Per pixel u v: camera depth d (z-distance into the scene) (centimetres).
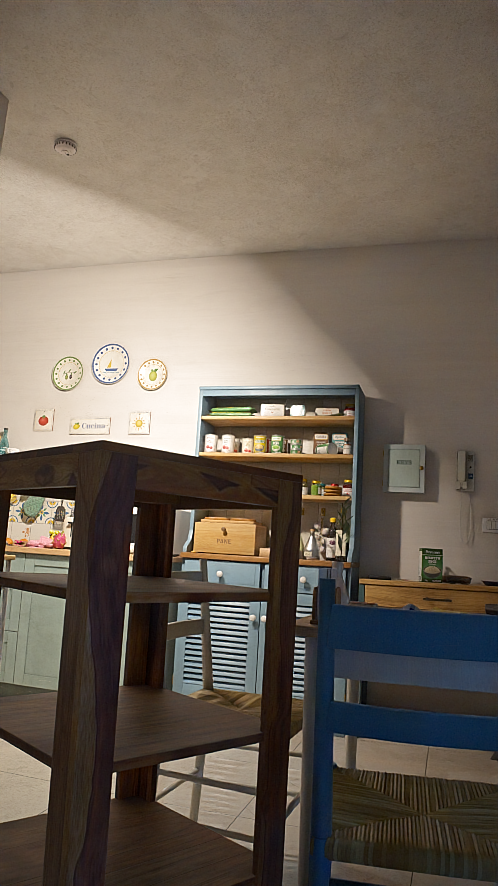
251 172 339.2
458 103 275.9
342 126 297.2
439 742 101.4
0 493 131.0
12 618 371.1
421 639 102.9
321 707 107.6
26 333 473.7
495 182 333.0
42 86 280.3
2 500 131.2
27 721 113.1
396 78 263.8
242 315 428.6
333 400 399.9
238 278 433.9
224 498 113.7
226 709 131.7
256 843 113.8
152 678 149.1
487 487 369.3
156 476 104.3
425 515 376.2
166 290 447.4
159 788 249.4
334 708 107.3
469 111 280.5
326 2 227.9
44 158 335.8
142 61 262.7
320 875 105.1
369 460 390.3
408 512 379.1
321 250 420.9
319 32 242.1
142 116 298.2
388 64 256.2
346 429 394.8
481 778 280.4
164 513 155.0
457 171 325.9
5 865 109.7
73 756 91.4
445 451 379.0
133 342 447.7
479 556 364.4
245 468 117.6
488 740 100.4
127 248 436.7
